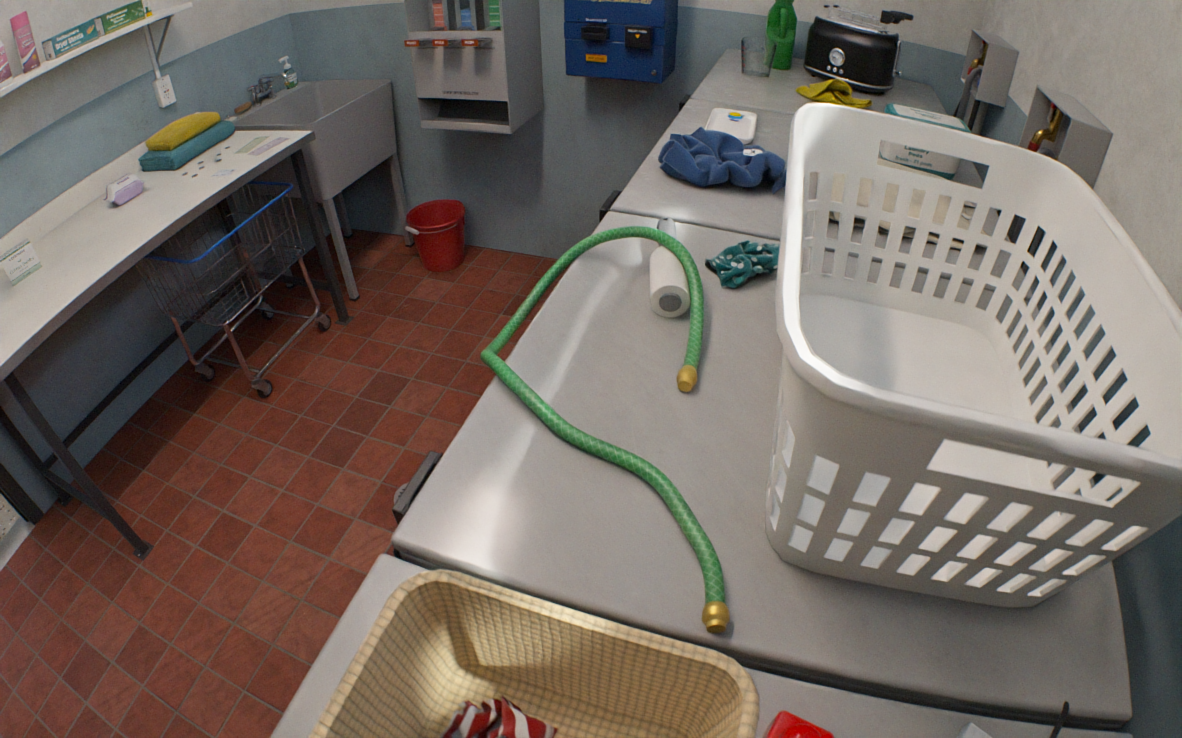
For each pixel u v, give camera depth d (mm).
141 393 2194
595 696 429
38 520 1753
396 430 2112
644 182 1101
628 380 715
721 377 718
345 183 2374
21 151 1410
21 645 1401
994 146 648
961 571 456
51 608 1516
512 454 636
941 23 1655
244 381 2305
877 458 372
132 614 1543
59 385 1793
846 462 387
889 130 685
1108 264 512
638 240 945
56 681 1341
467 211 2872
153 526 1784
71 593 1567
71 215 1672
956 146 666
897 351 746
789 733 381
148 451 2026
